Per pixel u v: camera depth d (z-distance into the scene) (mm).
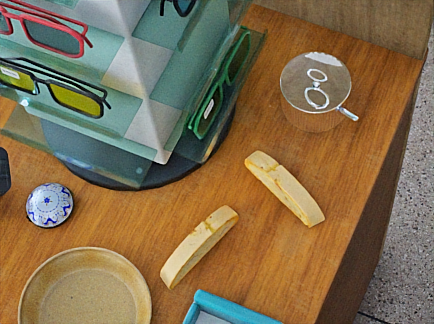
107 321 1053
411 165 1913
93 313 1058
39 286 1067
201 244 1045
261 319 1003
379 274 1823
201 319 1043
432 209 1869
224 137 1136
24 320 1045
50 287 1073
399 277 1817
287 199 1078
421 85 1988
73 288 1072
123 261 1062
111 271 1075
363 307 1798
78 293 1069
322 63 1114
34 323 1053
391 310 1791
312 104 1092
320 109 1087
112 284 1070
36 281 1064
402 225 1861
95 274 1077
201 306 1029
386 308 1793
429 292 1799
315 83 1099
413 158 1919
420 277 1813
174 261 1047
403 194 1888
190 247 1045
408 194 1887
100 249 1067
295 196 1063
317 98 1096
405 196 1886
